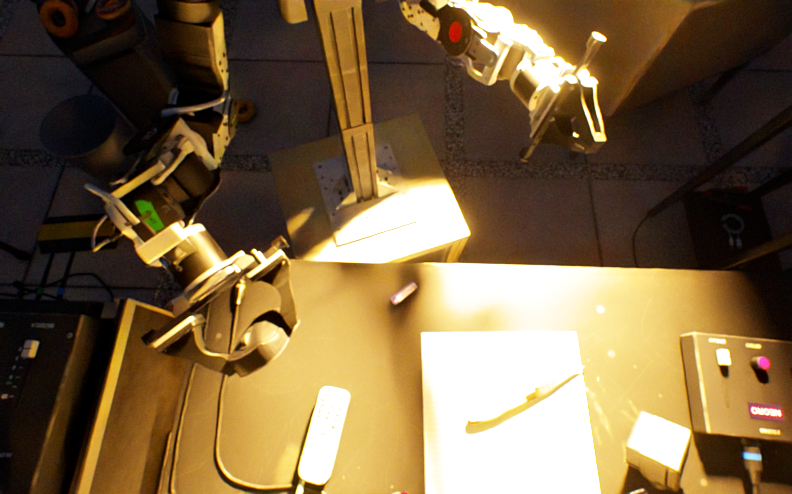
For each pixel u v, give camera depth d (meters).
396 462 0.630
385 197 1.092
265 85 1.819
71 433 0.560
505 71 0.575
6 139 1.727
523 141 1.716
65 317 0.573
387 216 1.073
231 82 1.825
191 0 0.447
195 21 0.474
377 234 1.067
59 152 1.434
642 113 1.762
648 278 0.729
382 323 0.703
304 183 1.119
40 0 1.306
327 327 0.701
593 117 0.488
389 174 1.104
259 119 1.757
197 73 0.539
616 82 1.290
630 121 1.748
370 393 0.664
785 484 0.618
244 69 1.850
